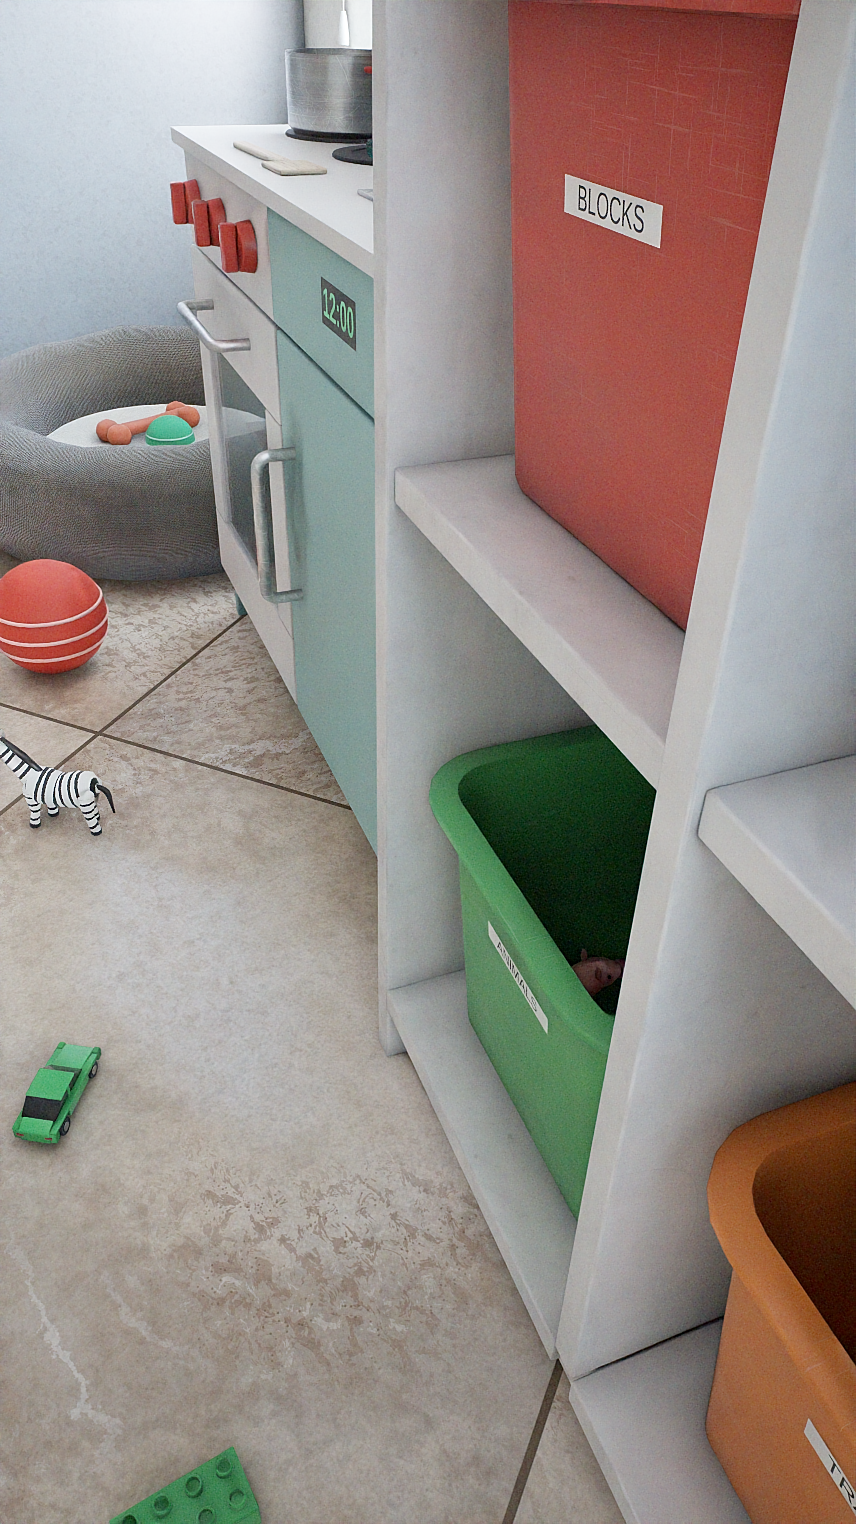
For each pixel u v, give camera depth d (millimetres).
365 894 906
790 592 287
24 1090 741
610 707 363
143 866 927
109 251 1697
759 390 255
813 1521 413
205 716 1114
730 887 351
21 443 1274
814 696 314
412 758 624
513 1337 614
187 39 1581
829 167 223
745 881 308
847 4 209
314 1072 758
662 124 320
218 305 987
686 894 344
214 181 910
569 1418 581
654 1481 494
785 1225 449
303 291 731
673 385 352
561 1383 595
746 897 357
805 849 297
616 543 417
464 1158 630
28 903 887
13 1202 674
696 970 370
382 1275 642
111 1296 628
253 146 866
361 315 631
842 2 210
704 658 298
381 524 541
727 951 371
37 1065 757
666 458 367
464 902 630
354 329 646
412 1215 673
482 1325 619
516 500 489
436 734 620
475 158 454
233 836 962
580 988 481
